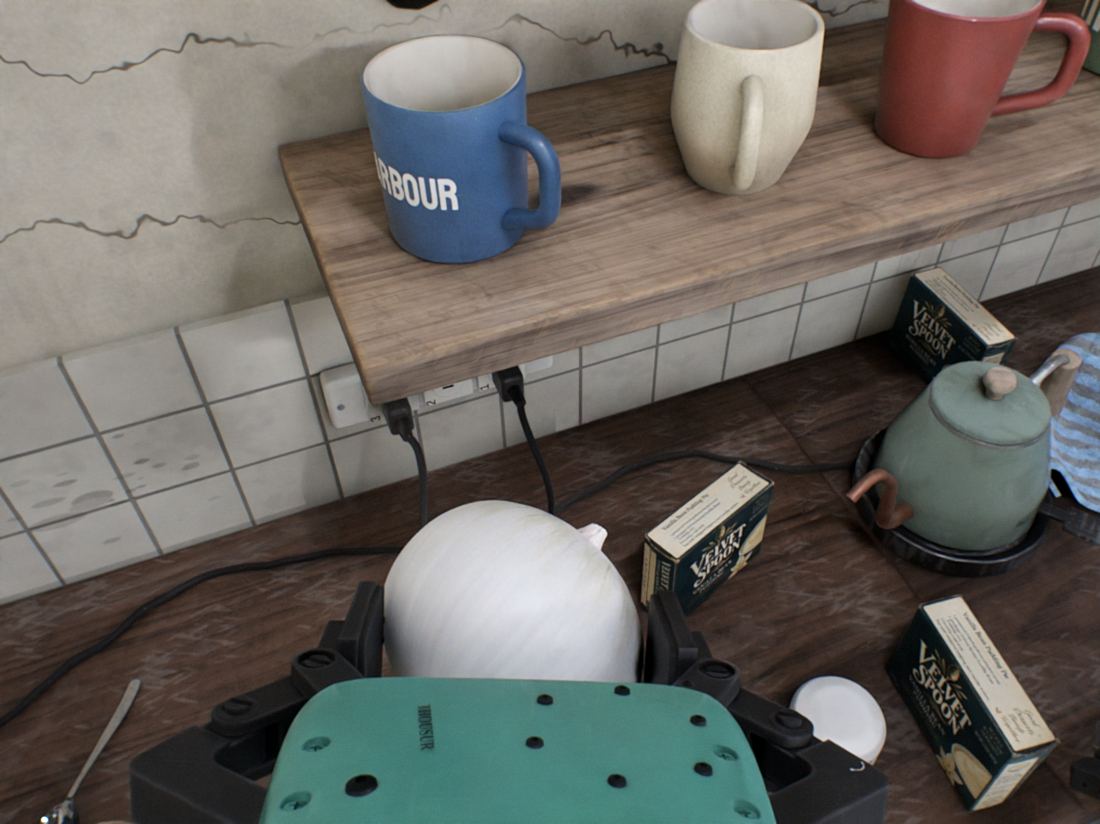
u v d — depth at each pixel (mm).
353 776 181
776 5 537
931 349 903
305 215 552
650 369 880
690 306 522
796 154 590
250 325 680
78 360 646
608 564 294
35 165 558
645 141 602
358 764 185
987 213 567
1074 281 1033
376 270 516
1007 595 766
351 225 544
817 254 533
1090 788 490
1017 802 654
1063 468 804
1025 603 760
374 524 820
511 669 262
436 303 496
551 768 184
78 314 633
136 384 677
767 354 933
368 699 211
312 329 702
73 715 705
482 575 270
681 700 219
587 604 272
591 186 569
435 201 486
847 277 900
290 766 187
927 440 745
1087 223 989
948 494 743
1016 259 984
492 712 205
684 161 565
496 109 460
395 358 468
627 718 206
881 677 718
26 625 758
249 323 678
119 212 596
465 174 476
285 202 634
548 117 624
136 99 555
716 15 543
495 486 847
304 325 697
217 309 670
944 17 516
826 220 542
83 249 604
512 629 263
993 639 739
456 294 501
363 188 570
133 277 630
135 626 755
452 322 486
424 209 492
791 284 542
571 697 215
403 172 480
